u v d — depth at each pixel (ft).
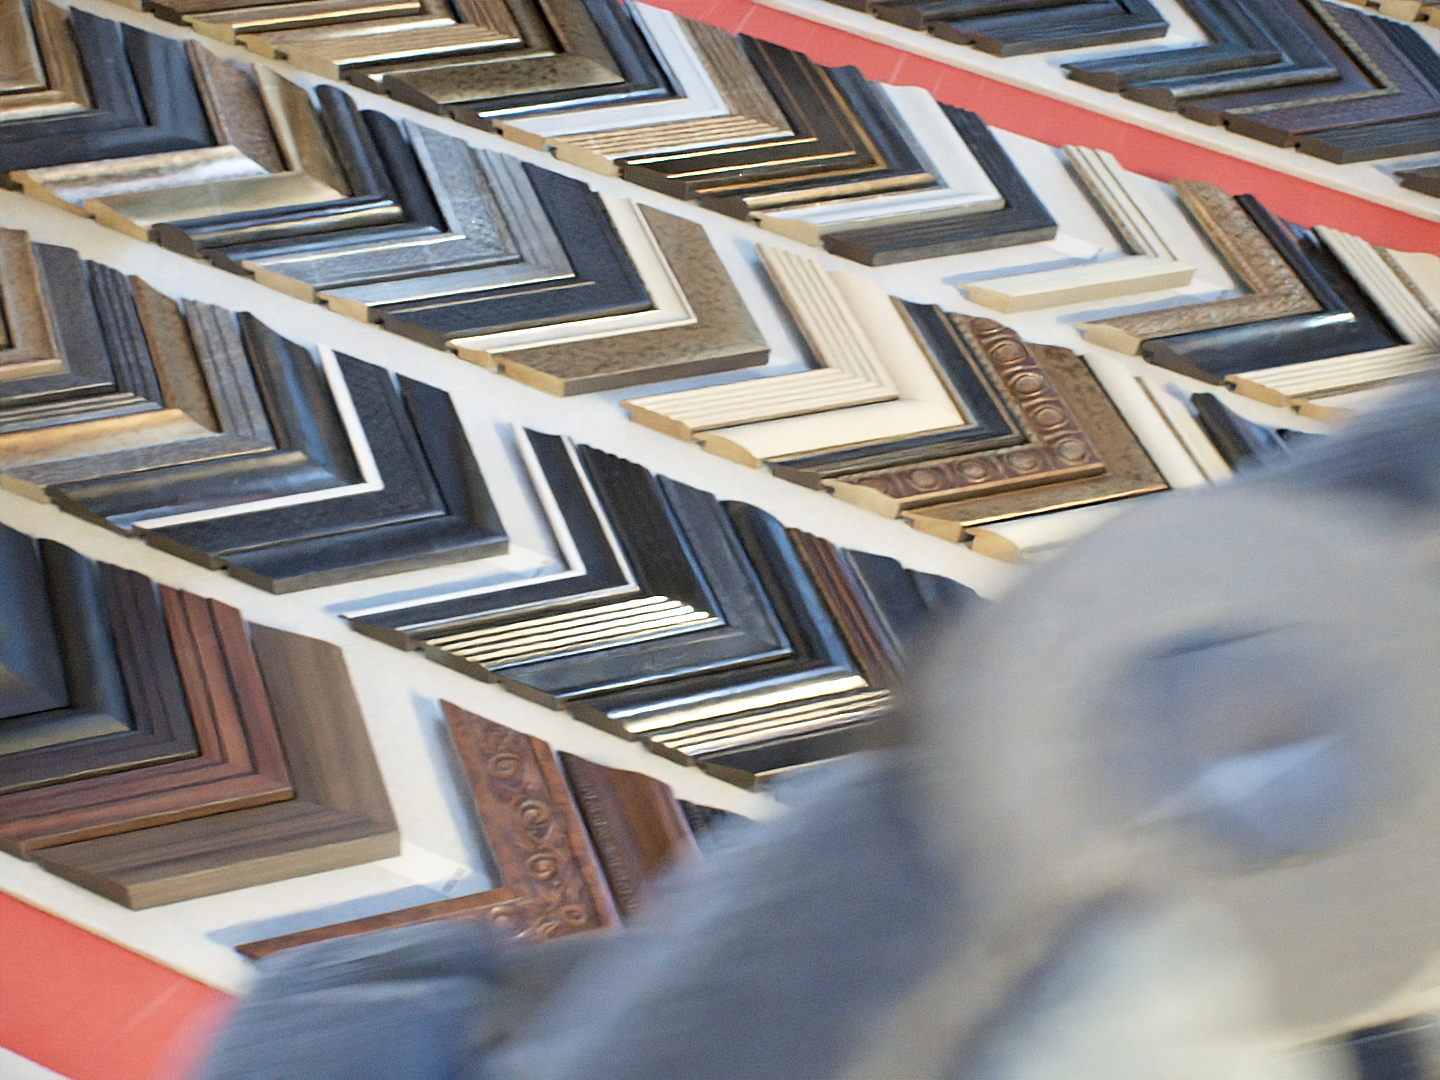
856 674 4.711
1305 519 0.208
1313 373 5.492
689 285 5.512
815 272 5.585
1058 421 5.264
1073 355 5.435
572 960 0.317
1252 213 5.881
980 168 5.907
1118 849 0.197
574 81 6.058
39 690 4.524
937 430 5.255
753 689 4.648
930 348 5.452
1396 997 0.197
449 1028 0.315
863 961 0.194
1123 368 5.397
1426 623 0.207
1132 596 0.204
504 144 5.940
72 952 4.218
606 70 6.089
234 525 4.845
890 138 5.984
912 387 5.319
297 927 4.253
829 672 4.694
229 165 5.689
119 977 4.191
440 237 5.552
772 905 0.201
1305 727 0.201
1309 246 5.864
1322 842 0.198
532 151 5.930
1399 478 0.219
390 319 5.360
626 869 4.329
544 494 5.004
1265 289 5.693
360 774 4.386
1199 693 0.200
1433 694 0.205
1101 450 5.252
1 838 4.253
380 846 4.320
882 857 0.199
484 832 4.381
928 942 0.194
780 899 0.201
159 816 4.302
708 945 0.201
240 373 5.160
